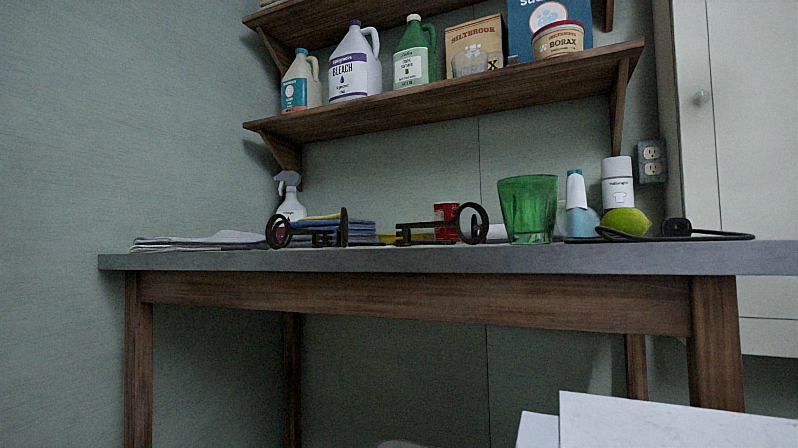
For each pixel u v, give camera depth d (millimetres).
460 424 1112
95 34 861
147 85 967
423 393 1162
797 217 701
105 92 875
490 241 698
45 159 767
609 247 413
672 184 845
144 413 821
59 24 799
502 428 1062
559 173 1021
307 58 1208
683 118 780
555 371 1010
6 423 697
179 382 1011
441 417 1136
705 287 405
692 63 777
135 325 812
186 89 1069
